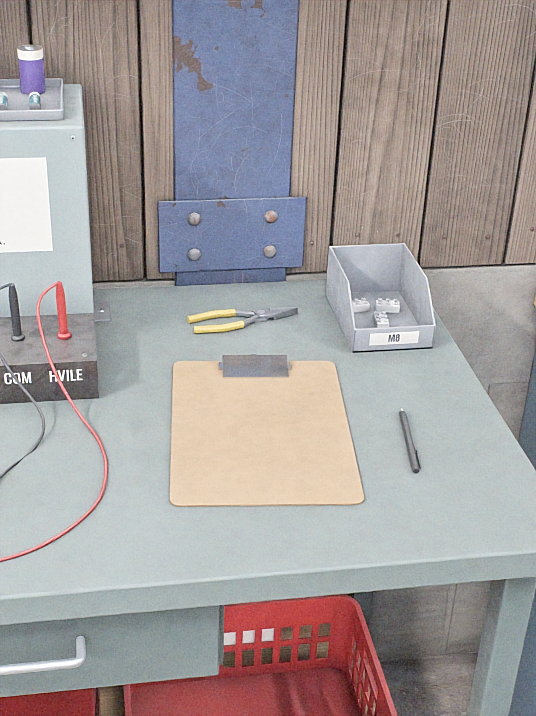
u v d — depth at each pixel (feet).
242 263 5.636
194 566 3.770
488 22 5.235
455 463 4.351
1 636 3.816
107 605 3.699
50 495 4.081
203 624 3.948
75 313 4.919
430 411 4.673
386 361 5.026
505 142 5.572
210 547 3.859
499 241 5.863
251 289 5.608
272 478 4.205
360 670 6.038
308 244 5.680
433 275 5.900
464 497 4.161
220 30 5.022
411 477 4.260
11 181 4.555
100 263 5.538
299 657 6.504
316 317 5.371
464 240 5.824
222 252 5.585
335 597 6.160
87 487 4.131
